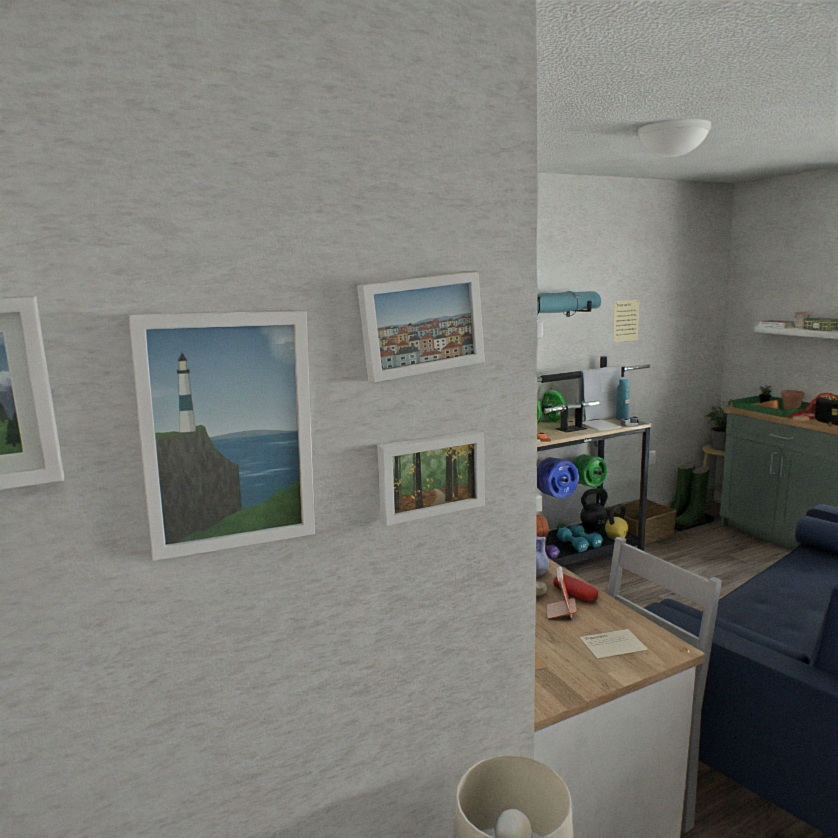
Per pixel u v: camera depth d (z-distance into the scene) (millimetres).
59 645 796
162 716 872
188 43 732
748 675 1807
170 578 841
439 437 967
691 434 4541
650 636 1740
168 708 873
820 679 1684
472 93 897
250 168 789
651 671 1587
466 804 1080
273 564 901
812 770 1695
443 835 1142
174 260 771
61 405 747
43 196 699
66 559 781
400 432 949
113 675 832
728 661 1852
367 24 816
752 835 1927
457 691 1090
